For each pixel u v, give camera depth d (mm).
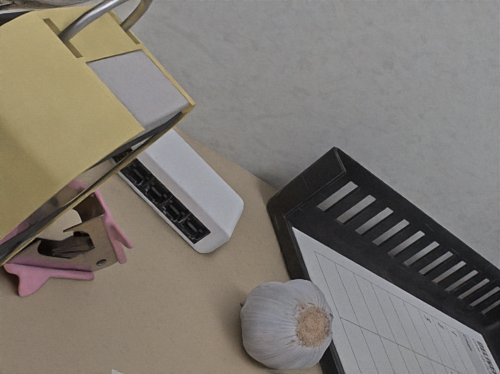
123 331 318
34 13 149
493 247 693
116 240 294
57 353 279
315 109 519
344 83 506
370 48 488
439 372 563
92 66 154
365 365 470
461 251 632
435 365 566
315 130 534
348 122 534
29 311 282
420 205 623
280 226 505
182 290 375
